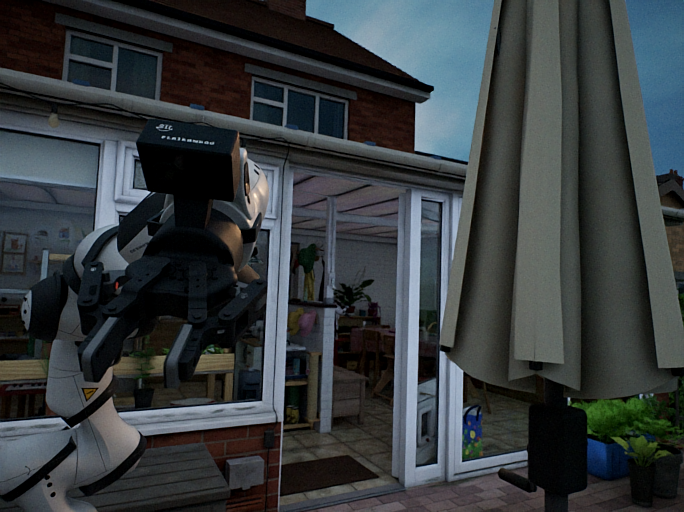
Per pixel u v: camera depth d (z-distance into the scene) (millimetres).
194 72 6652
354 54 8876
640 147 684
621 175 694
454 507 2701
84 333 299
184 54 6598
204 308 304
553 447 760
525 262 675
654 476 2949
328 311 4122
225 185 337
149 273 323
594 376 680
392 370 5480
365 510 2621
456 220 3204
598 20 748
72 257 740
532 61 742
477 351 764
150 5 6047
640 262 670
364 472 3154
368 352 6215
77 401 838
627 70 710
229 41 6631
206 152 316
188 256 361
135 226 474
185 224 355
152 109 2075
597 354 678
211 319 303
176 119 2137
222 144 323
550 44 726
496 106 825
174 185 339
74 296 744
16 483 798
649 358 649
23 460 809
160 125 326
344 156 2597
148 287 316
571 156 711
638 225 678
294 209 4959
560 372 644
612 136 709
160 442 2100
